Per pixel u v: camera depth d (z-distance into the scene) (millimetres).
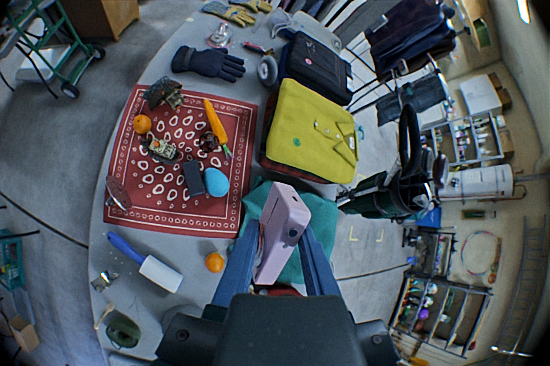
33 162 446
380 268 1807
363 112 1901
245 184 439
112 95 817
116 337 205
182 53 364
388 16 660
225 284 72
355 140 465
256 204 429
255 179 442
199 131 402
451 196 1716
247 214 419
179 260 351
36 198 456
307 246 110
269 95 495
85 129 719
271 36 532
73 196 656
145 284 304
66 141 634
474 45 837
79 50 600
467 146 1613
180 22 1049
